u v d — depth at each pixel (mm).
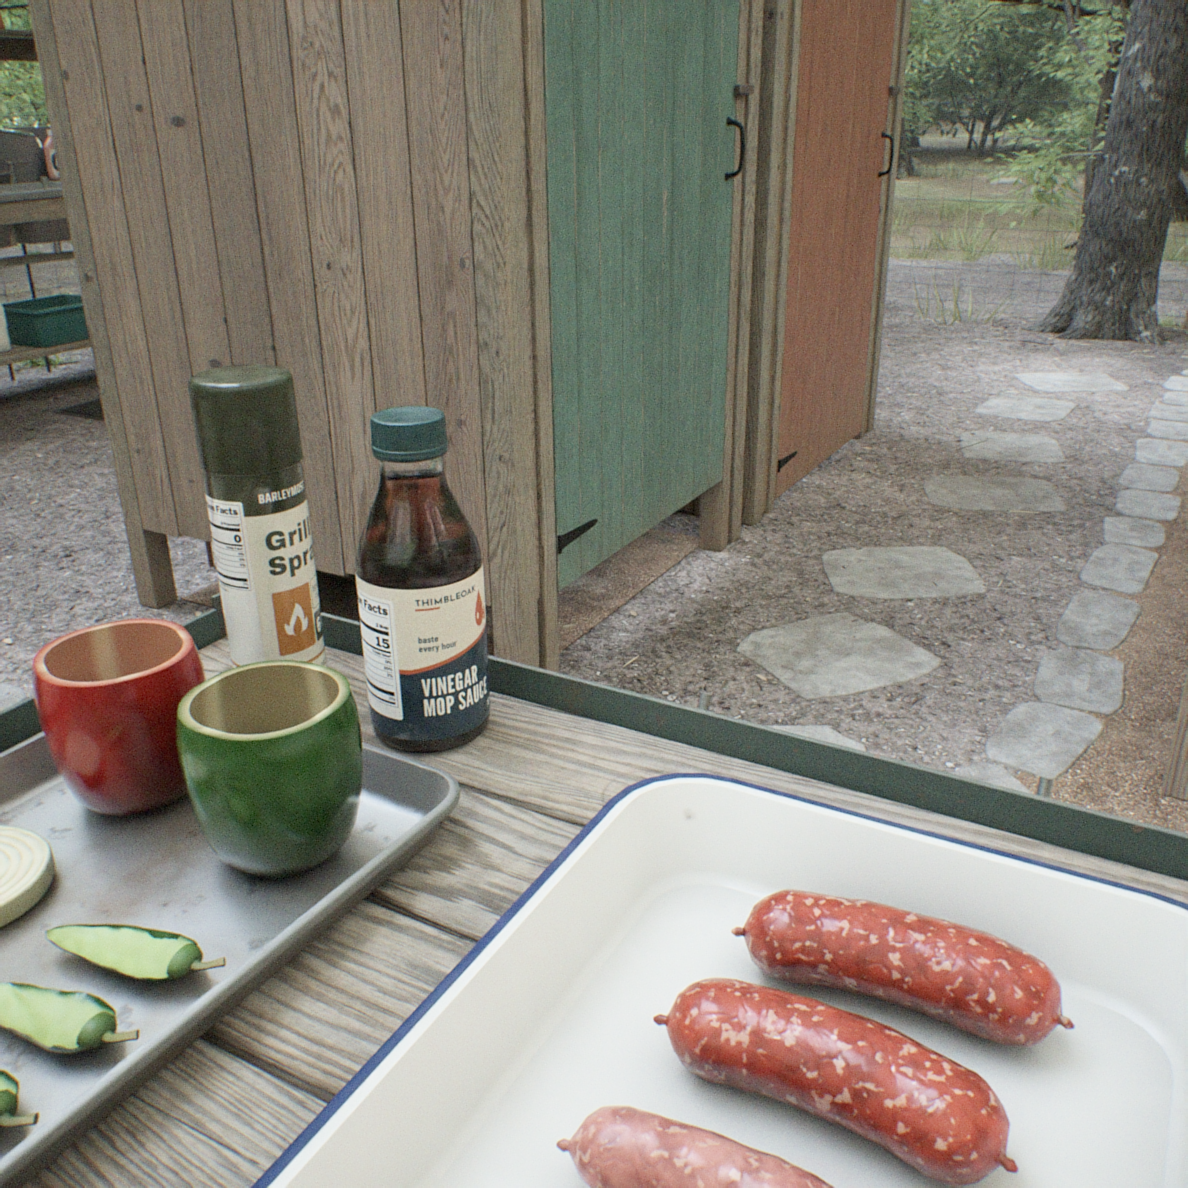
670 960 489
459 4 1925
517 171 2039
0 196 4600
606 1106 385
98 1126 415
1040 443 4234
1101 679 2522
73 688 542
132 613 2930
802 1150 400
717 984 426
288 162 2223
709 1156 361
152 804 581
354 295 2259
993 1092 382
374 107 2081
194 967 471
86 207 2548
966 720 2378
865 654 2655
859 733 2335
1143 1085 424
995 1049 441
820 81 3258
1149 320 5917
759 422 3344
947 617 2847
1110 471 3927
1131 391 4974
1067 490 3745
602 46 2208
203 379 639
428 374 2237
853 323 3968
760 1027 407
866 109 3659
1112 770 2193
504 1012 434
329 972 487
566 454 2385
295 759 502
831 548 3290
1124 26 7937
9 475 4041
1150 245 5827
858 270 3904
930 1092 378
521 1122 412
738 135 2837
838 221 3625
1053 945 472
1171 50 5474
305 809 513
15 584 3118
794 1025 405
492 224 2045
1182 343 5911
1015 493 3710
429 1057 396
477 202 2044
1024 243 9044
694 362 2862
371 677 641
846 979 450
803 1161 395
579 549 2515
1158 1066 432
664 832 536
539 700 702
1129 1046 441
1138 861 547
